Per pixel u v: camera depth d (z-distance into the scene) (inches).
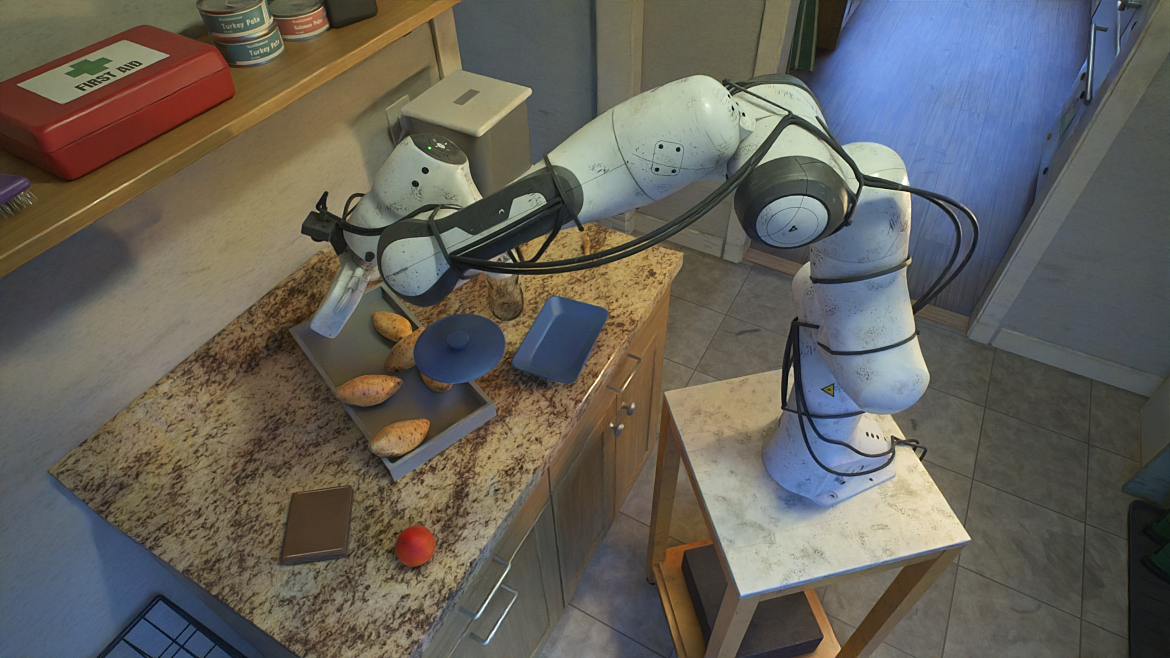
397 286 29.14
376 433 44.81
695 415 48.54
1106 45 102.71
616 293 54.00
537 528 50.31
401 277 28.80
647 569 71.61
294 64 35.74
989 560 74.07
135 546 46.57
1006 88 146.35
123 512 41.44
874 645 55.39
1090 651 67.44
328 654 35.50
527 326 51.67
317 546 38.78
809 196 24.67
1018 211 116.59
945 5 177.45
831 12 155.43
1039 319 89.77
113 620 47.04
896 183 26.52
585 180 26.95
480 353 37.87
